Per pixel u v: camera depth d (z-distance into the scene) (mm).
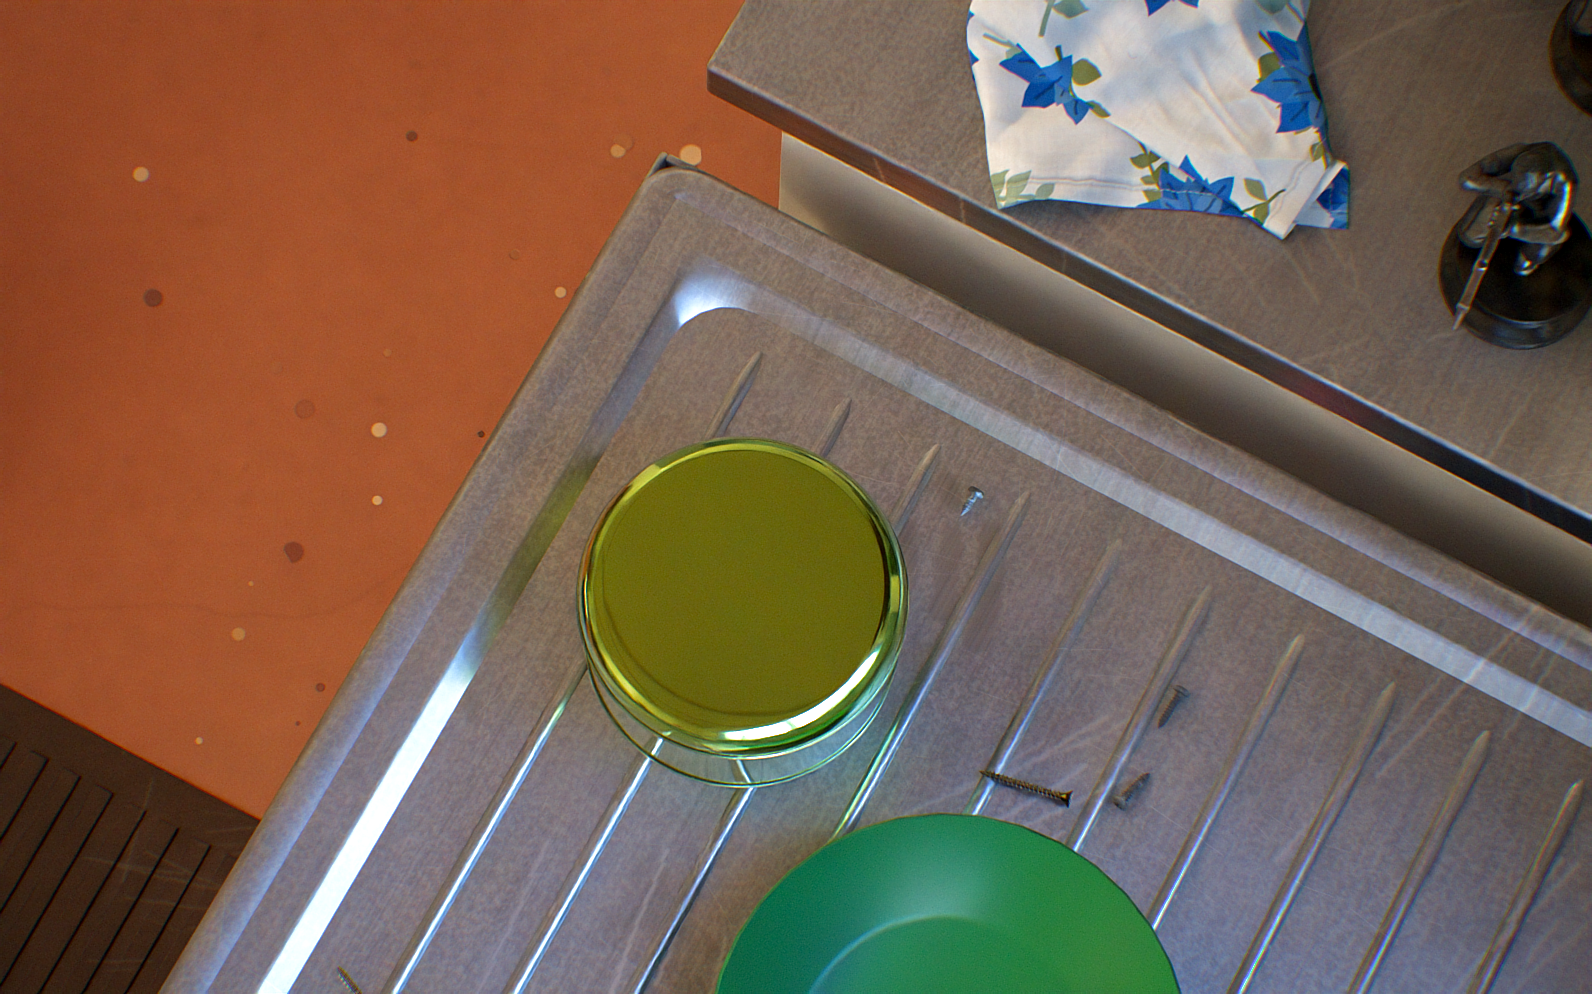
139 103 2696
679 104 2703
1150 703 1653
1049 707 1654
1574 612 1774
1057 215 1705
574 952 1618
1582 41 1710
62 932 2509
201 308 2651
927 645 1662
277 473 2616
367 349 2644
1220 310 1693
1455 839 1640
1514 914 1628
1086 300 1739
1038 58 1708
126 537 2600
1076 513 1681
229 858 2526
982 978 1612
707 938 1621
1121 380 1805
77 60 2705
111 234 2666
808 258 1707
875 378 1698
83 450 2618
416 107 2699
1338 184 1710
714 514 1597
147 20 2715
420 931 1617
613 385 1688
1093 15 1702
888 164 1715
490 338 2648
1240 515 1675
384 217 2673
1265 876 1634
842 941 1612
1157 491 1678
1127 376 1797
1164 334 1727
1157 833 1638
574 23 2720
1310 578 1668
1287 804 1643
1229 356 1711
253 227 2669
